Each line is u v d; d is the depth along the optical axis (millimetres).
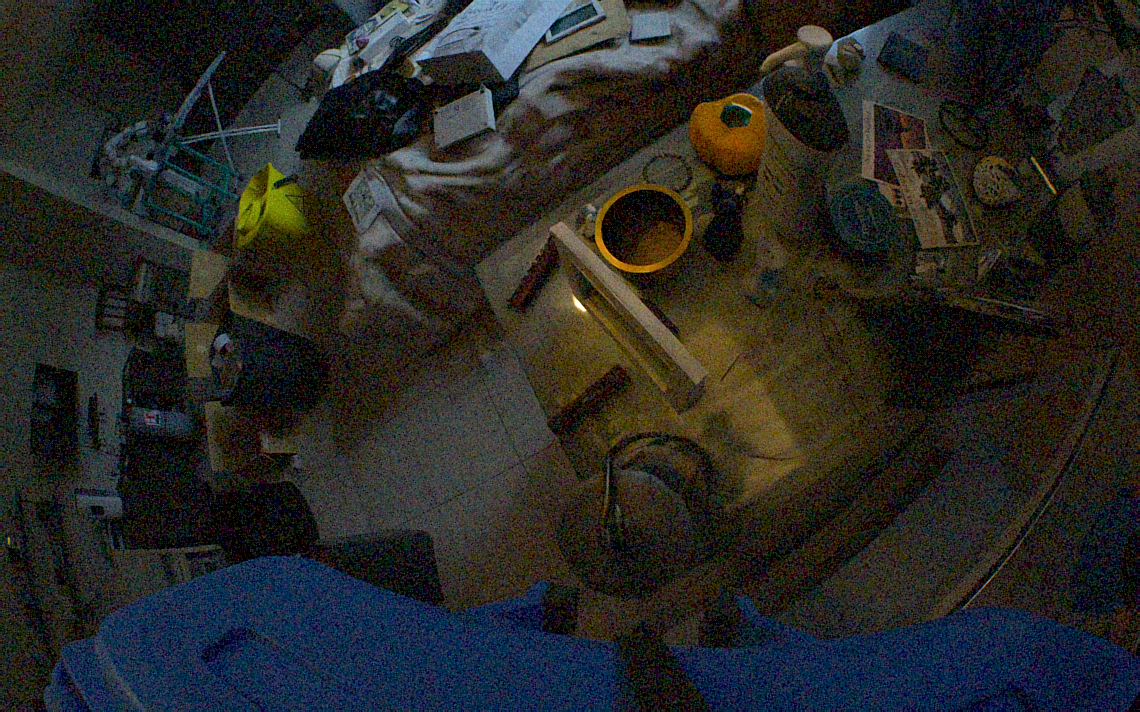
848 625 621
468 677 54
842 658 51
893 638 52
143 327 2324
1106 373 198
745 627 89
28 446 1008
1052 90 433
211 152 3637
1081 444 200
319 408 1743
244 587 61
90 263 1917
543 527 1254
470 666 57
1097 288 555
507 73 966
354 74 1446
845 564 667
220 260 2179
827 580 673
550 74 910
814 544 785
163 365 2347
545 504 1269
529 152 1007
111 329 2078
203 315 2563
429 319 1310
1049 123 246
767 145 349
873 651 50
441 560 1357
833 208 389
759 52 943
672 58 877
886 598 602
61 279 1696
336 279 1876
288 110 2753
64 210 1418
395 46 1366
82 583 989
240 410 1856
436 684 50
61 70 1385
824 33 197
